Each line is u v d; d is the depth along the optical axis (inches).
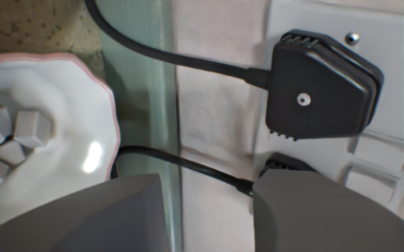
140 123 10.05
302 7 6.45
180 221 11.98
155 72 8.81
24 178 8.05
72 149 8.45
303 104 6.23
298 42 6.06
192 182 11.09
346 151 7.24
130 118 10.20
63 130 8.42
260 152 8.53
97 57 9.59
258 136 8.36
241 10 7.56
